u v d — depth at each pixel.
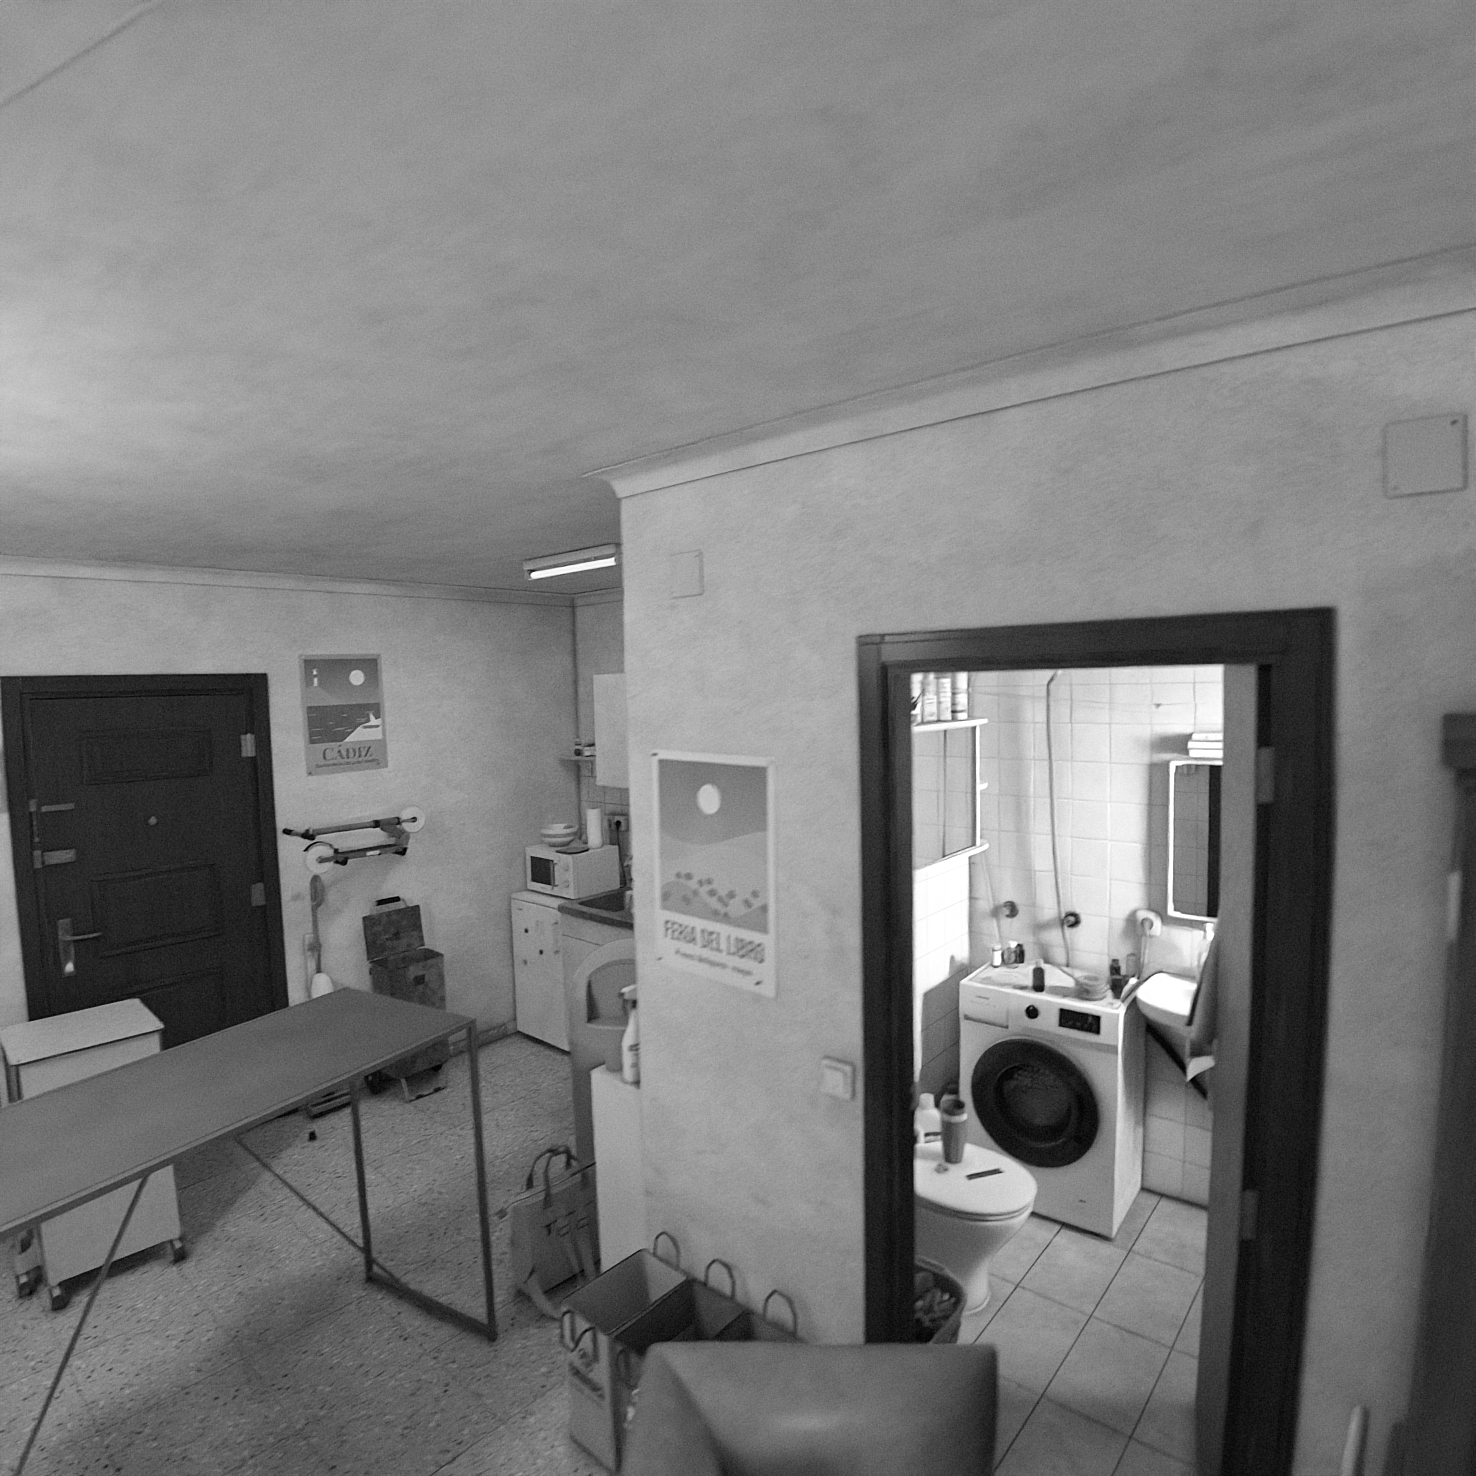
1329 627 1.292
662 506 2.234
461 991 4.756
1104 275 1.215
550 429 1.910
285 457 2.041
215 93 0.774
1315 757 1.312
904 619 1.793
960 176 0.967
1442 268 1.141
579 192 0.984
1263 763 1.460
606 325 1.365
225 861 3.817
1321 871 1.319
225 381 1.525
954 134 0.888
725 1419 1.519
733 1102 2.199
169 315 1.242
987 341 1.462
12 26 0.661
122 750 3.491
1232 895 1.824
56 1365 2.398
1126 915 3.264
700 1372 1.577
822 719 1.945
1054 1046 3.034
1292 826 1.339
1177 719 3.104
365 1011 2.576
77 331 1.271
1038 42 0.748
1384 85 0.787
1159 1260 2.844
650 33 0.733
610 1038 3.012
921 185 0.985
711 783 2.177
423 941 4.463
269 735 3.945
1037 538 1.598
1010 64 0.778
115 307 1.202
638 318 1.342
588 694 5.267
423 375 1.550
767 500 2.008
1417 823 1.240
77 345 1.323
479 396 1.676
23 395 1.521
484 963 4.868
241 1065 2.189
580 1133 3.123
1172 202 1.017
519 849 5.040
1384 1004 1.278
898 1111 1.876
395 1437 2.198
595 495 2.584
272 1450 2.141
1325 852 1.314
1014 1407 2.264
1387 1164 1.281
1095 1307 2.640
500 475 2.305
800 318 1.358
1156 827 3.174
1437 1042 1.234
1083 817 3.352
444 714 4.653
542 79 0.787
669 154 0.916
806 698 1.970
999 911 3.607
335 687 4.191
